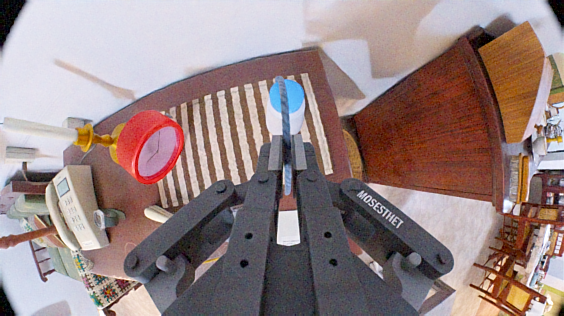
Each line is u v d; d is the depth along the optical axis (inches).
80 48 3.65
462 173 12.77
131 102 11.25
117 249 10.54
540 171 32.44
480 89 8.16
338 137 11.35
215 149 10.92
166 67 9.35
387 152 27.58
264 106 11.06
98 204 10.50
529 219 23.96
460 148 12.60
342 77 18.13
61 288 19.75
